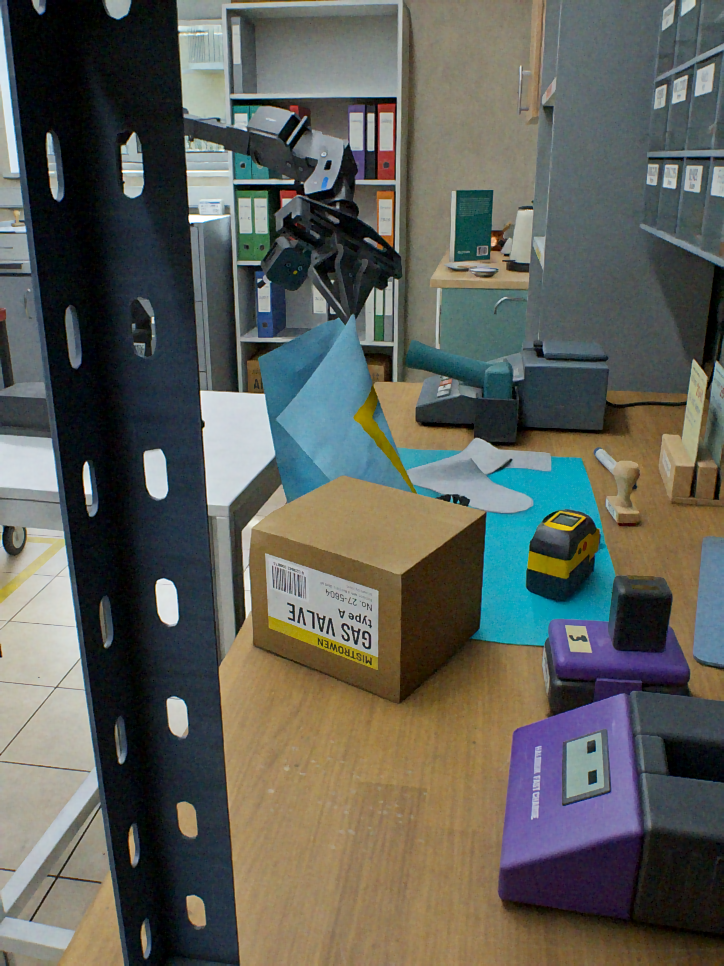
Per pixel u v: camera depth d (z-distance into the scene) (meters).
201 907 0.487
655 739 0.517
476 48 3.933
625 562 0.910
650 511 1.041
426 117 4.068
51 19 0.241
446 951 0.460
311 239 0.886
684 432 1.142
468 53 3.945
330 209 0.872
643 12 1.394
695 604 0.823
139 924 0.347
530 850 0.477
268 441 1.205
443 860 0.522
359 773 0.597
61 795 1.847
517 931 0.472
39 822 1.770
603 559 0.911
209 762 0.337
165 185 0.262
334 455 0.858
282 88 4.084
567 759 0.531
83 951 0.458
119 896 0.325
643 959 0.454
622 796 0.478
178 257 0.269
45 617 2.570
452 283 2.893
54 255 0.252
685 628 0.781
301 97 3.810
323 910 0.486
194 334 0.277
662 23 1.313
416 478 1.127
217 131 0.997
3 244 4.108
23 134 0.231
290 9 3.759
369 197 4.202
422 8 3.907
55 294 0.254
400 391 1.573
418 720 0.653
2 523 1.063
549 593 0.825
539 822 0.494
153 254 0.270
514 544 0.948
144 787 0.346
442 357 1.268
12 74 0.225
